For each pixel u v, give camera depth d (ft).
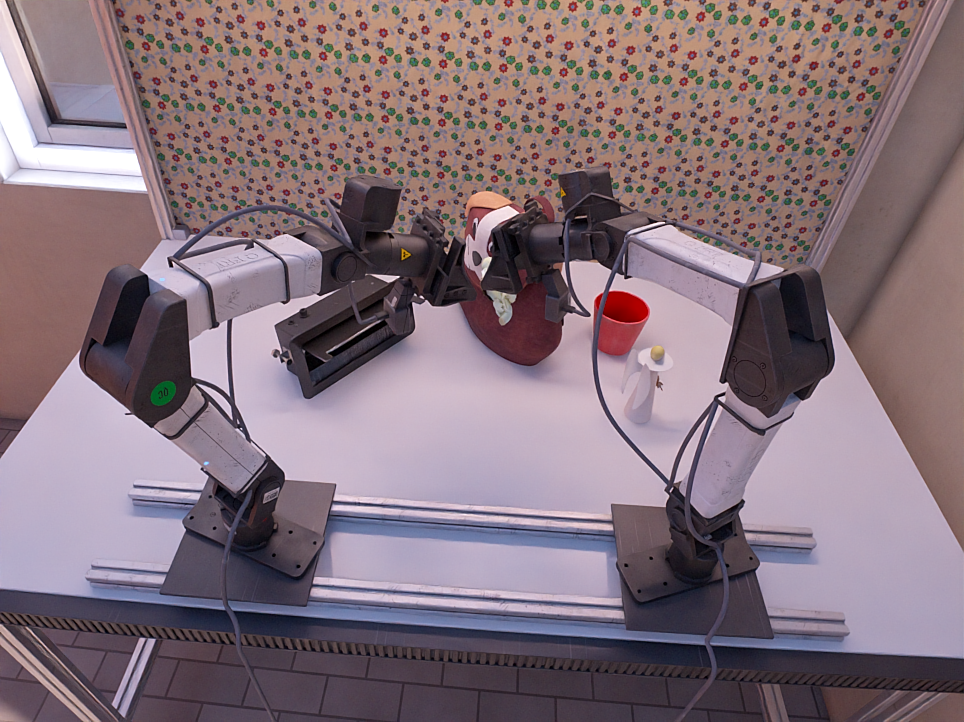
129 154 5.257
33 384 6.917
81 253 5.657
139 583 2.786
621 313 4.258
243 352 4.031
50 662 3.607
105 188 5.227
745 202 4.559
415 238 2.788
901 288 4.969
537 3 3.758
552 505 3.305
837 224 4.552
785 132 4.198
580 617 2.776
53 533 3.034
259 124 4.353
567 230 2.780
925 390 4.595
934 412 4.480
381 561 3.024
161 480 3.293
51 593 2.822
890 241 4.994
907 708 3.316
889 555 3.175
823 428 3.798
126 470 3.326
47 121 5.204
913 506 3.405
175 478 3.306
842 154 4.276
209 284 2.000
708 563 2.744
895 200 4.758
